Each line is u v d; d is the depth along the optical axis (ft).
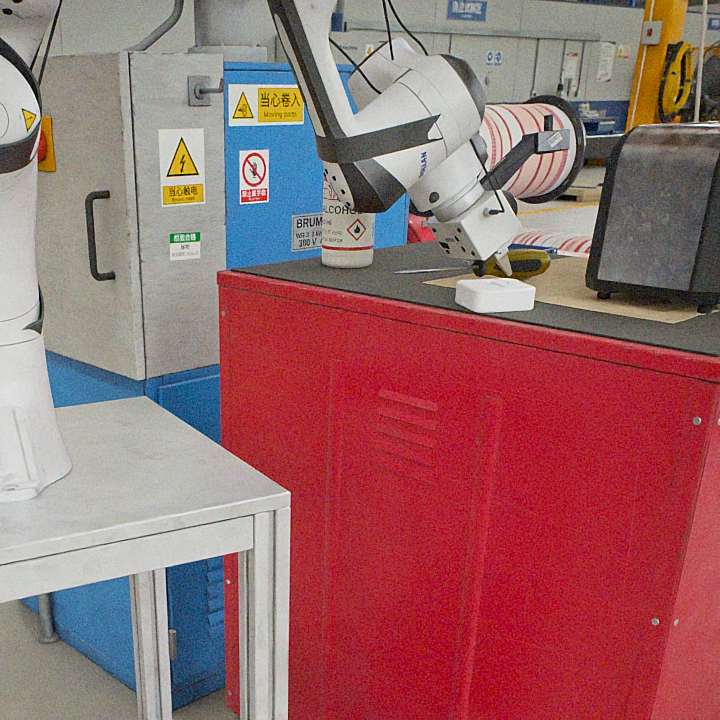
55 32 33.279
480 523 3.612
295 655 4.742
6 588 2.771
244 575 3.234
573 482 3.267
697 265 3.215
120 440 3.566
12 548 2.724
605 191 3.404
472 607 3.764
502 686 3.777
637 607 3.222
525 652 3.640
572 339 3.108
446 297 3.667
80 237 5.098
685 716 3.553
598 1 79.694
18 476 3.085
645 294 3.376
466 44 46.436
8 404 2.983
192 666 6.032
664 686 3.304
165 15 35.742
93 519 2.890
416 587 3.974
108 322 5.134
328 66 3.158
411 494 3.843
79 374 5.647
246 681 3.417
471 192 3.735
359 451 3.993
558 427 3.248
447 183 3.668
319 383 4.054
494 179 3.797
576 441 3.212
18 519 2.893
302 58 3.132
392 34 43.200
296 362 4.123
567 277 4.015
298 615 4.630
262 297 4.165
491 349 3.359
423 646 4.044
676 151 3.184
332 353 3.946
